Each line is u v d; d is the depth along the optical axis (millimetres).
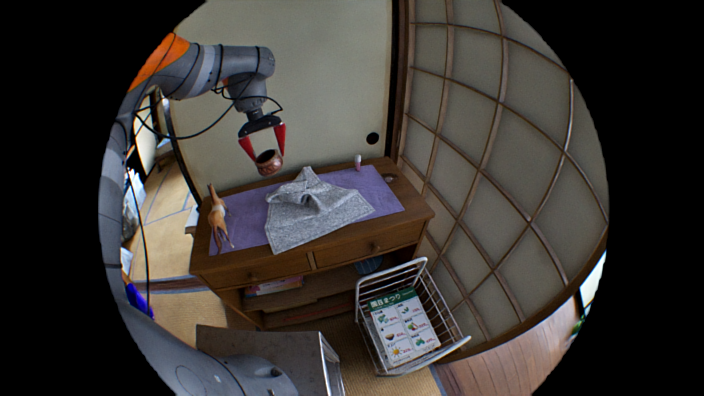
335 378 777
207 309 1097
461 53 413
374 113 828
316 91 689
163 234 1542
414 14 474
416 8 442
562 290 233
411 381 844
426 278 953
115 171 69
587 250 160
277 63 558
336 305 1158
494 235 523
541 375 392
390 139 944
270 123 515
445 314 825
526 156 353
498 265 490
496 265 498
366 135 894
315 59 595
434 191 769
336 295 1205
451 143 613
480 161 498
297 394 300
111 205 63
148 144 2401
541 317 286
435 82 589
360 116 820
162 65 101
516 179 406
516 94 308
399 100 796
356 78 695
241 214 697
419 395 760
